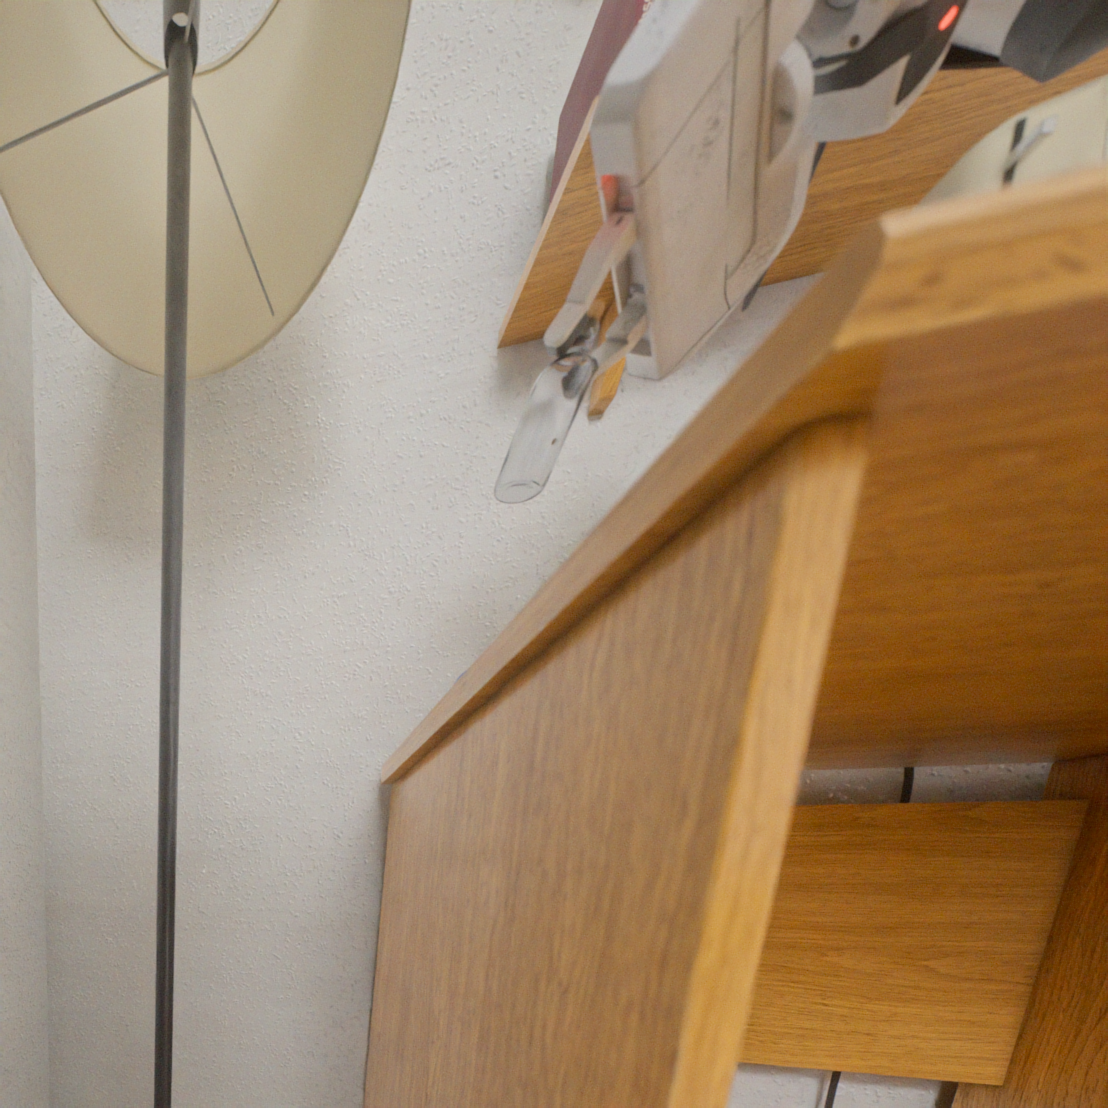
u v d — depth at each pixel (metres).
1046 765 0.453
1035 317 0.110
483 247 0.504
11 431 0.596
